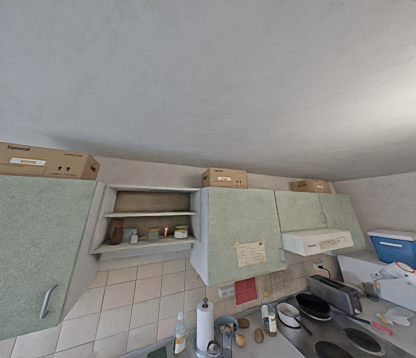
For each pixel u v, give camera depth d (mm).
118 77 363
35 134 650
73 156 658
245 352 732
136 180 984
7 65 331
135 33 270
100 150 839
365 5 233
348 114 512
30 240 479
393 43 288
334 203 1277
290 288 1200
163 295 840
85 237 564
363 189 1713
